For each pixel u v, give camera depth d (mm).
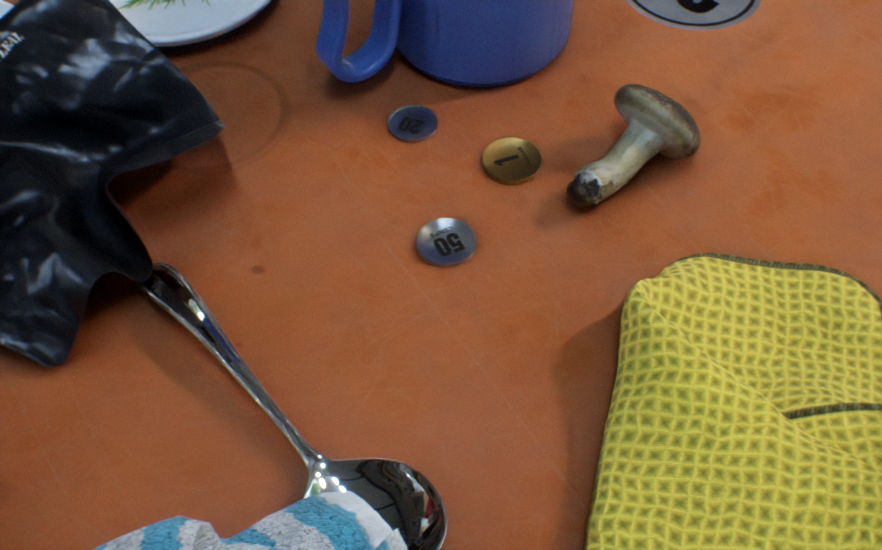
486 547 387
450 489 400
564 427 414
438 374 428
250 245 465
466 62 502
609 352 433
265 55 532
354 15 548
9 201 436
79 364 431
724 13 548
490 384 425
